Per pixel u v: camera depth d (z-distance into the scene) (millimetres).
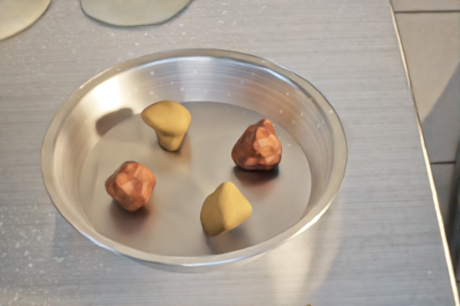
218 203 566
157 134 618
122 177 576
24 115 649
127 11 711
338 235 581
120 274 564
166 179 606
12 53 689
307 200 594
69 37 699
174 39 696
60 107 611
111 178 579
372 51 687
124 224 583
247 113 642
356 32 700
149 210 590
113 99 633
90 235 546
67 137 605
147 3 716
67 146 604
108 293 556
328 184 570
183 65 643
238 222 567
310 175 607
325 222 588
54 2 725
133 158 618
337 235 582
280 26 705
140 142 626
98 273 565
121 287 559
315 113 613
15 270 566
